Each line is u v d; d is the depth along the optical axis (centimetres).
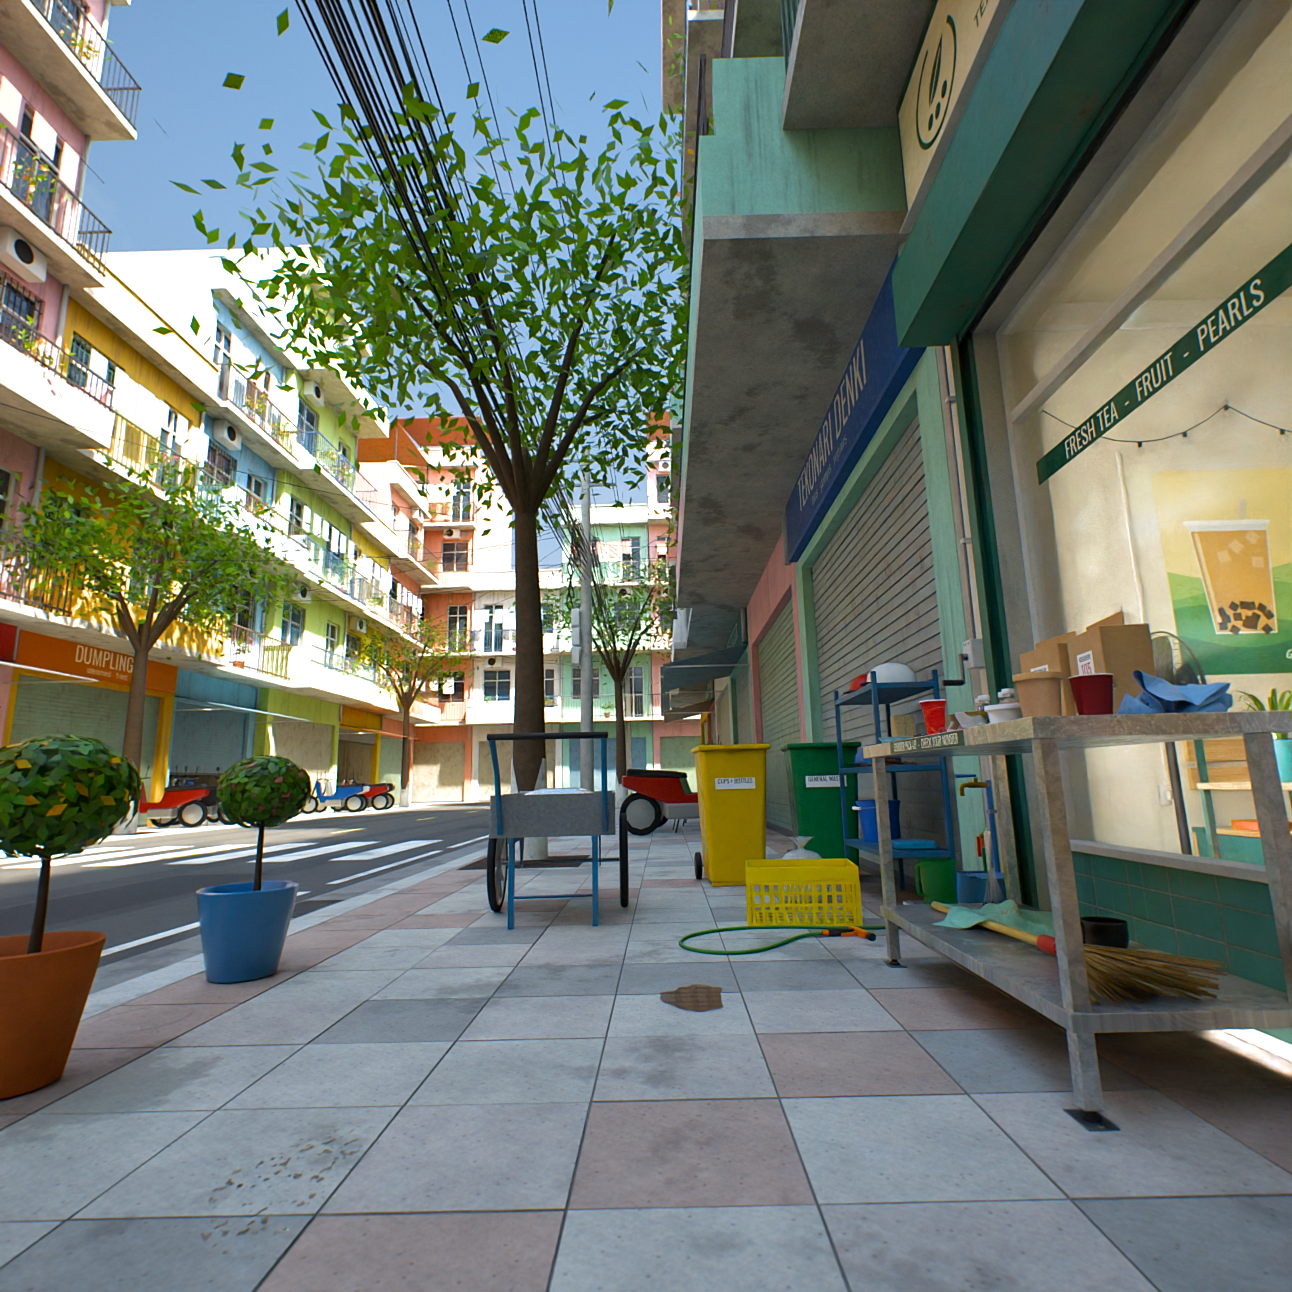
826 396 545.6
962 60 292.9
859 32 344.6
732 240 385.7
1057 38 200.2
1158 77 208.2
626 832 389.8
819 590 702.6
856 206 387.1
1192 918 210.1
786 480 697.1
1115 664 183.9
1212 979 164.0
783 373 513.3
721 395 540.6
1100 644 185.7
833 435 549.8
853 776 474.8
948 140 295.9
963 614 344.6
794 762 479.5
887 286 414.9
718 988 237.9
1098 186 246.5
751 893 341.6
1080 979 144.9
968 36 286.9
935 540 376.7
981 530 316.0
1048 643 222.9
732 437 607.2
